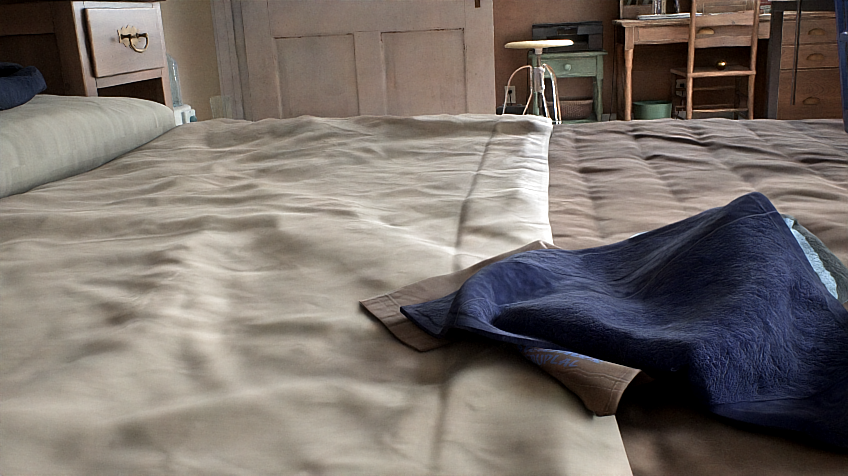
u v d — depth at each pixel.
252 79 3.480
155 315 0.539
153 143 1.297
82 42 1.600
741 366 0.408
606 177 0.986
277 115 3.512
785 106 4.623
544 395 0.403
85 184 1.009
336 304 0.564
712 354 0.401
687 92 4.621
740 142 1.158
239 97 3.547
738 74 4.559
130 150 1.288
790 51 4.529
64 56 1.598
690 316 0.440
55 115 1.137
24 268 0.682
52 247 0.762
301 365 0.466
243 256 0.698
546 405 0.393
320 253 0.671
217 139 1.313
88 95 1.619
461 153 1.131
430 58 3.387
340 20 3.377
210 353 0.494
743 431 0.391
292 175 1.043
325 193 0.924
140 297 0.586
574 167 1.058
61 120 1.134
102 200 0.953
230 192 0.945
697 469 0.364
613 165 1.044
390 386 0.434
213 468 0.363
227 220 0.797
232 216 0.819
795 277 0.462
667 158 1.077
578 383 0.398
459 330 0.497
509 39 5.323
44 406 0.413
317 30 3.397
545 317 0.450
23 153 1.032
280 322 0.530
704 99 5.264
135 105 1.339
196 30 3.603
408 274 0.603
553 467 0.339
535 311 0.456
